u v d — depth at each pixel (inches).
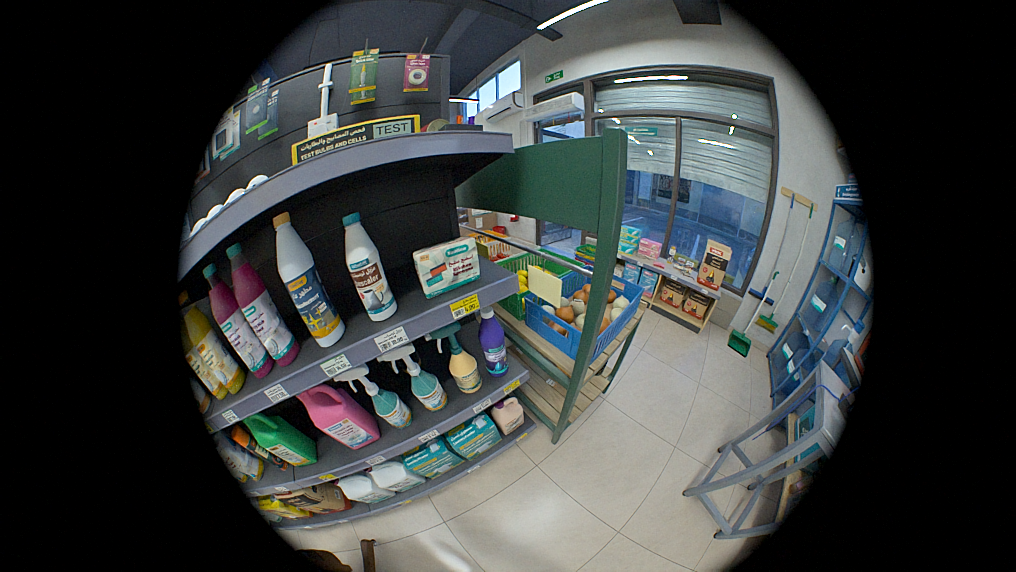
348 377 11.40
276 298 10.48
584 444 32.83
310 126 6.58
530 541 14.84
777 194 22.55
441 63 12.27
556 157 11.52
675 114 41.29
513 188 16.20
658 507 15.85
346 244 9.37
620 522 15.70
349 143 6.12
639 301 27.96
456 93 132.38
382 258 20.02
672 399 37.76
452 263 15.16
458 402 20.26
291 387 6.19
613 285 83.41
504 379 23.43
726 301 52.69
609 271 11.88
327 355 8.82
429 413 18.52
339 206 13.96
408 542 10.45
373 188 15.98
